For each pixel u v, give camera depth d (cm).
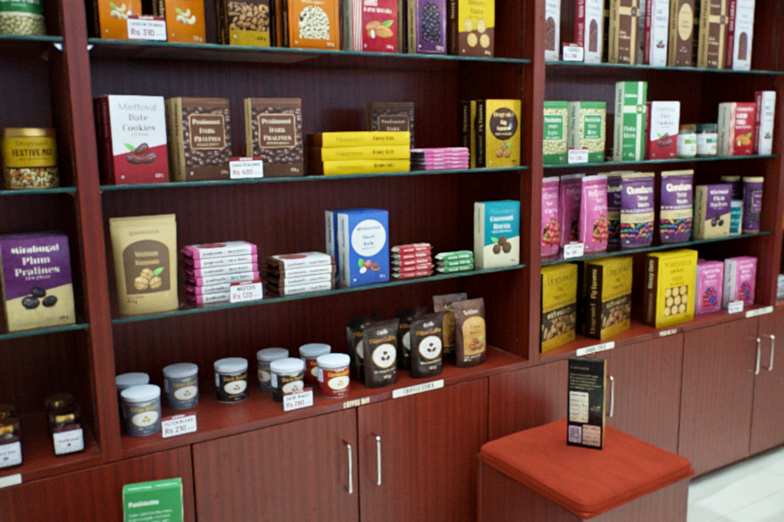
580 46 210.9
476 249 208.2
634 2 223.0
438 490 205.1
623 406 240.7
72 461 153.2
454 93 232.0
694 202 275.2
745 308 273.9
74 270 165.8
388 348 194.8
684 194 248.6
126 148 153.6
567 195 235.1
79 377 178.6
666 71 280.6
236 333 205.6
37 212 175.3
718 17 241.5
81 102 144.3
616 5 220.4
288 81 203.1
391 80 219.7
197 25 161.9
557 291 225.4
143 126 155.9
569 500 172.5
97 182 147.9
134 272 158.3
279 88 202.1
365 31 176.5
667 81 281.7
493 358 218.3
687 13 235.5
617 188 247.0
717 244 292.8
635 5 223.4
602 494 172.2
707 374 261.7
